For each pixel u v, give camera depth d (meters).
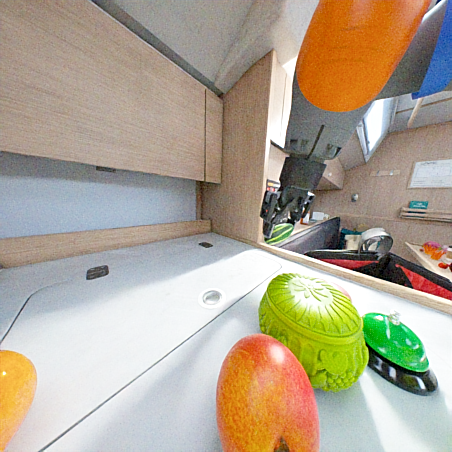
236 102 0.519
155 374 0.138
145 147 0.398
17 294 0.233
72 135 0.300
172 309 0.218
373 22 0.135
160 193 0.604
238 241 0.576
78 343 0.162
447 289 0.298
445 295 0.299
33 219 0.380
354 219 1.976
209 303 0.233
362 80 0.158
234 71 0.473
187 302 0.233
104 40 0.312
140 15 0.339
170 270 0.330
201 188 0.746
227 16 0.363
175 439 0.102
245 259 0.411
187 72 0.483
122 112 0.352
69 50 0.281
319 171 0.228
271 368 0.089
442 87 0.187
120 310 0.211
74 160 0.307
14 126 0.251
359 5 0.134
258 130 0.463
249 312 0.219
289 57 0.428
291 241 0.699
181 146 0.471
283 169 0.255
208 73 0.488
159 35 0.377
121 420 0.109
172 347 0.163
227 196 0.604
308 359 0.122
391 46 0.142
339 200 2.079
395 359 0.141
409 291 0.263
